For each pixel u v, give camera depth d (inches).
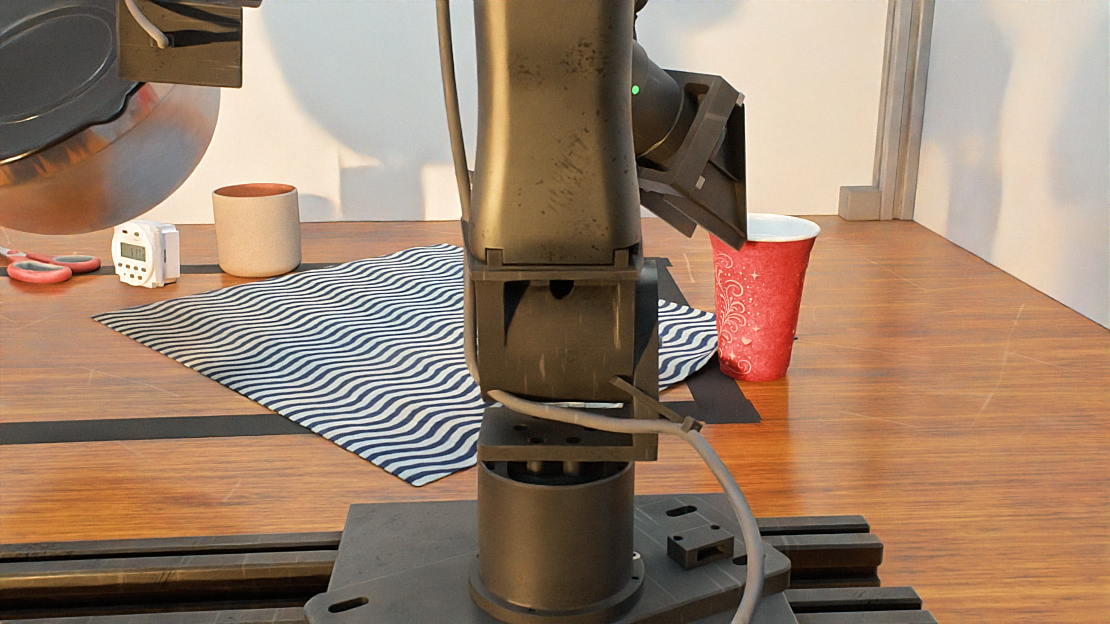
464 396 29.52
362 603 16.75
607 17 13.71
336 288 39.87
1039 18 39.23
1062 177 37.81
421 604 16.50
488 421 16.63
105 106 27.25
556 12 13.67
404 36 48.72
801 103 50.71
